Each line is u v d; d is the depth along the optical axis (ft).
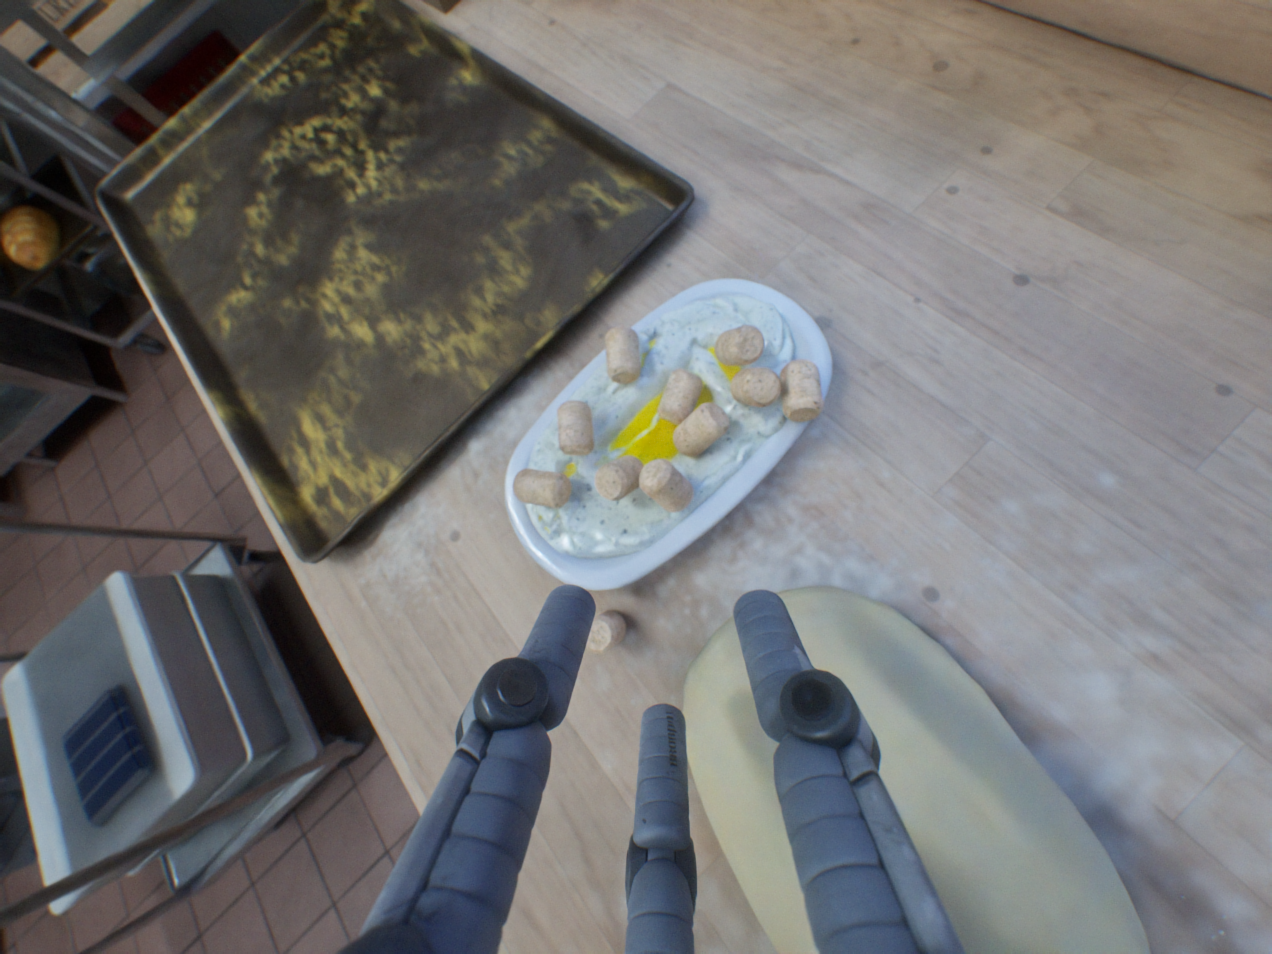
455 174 1.200
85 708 2.970
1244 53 0.778
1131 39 0.862
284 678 3.424
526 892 0.715
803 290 0.894
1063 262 0.799
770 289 0.782
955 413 0.770
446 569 0.898
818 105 1.008
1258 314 0.712
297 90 1.476
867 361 0.827
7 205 5.120
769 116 1.030
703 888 0.666
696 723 0.617
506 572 0.868
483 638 0.843
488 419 0.970
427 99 1.314
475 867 0.188
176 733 2.764
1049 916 0.461
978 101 0.923
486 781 0.221
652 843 0.340
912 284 0.848
